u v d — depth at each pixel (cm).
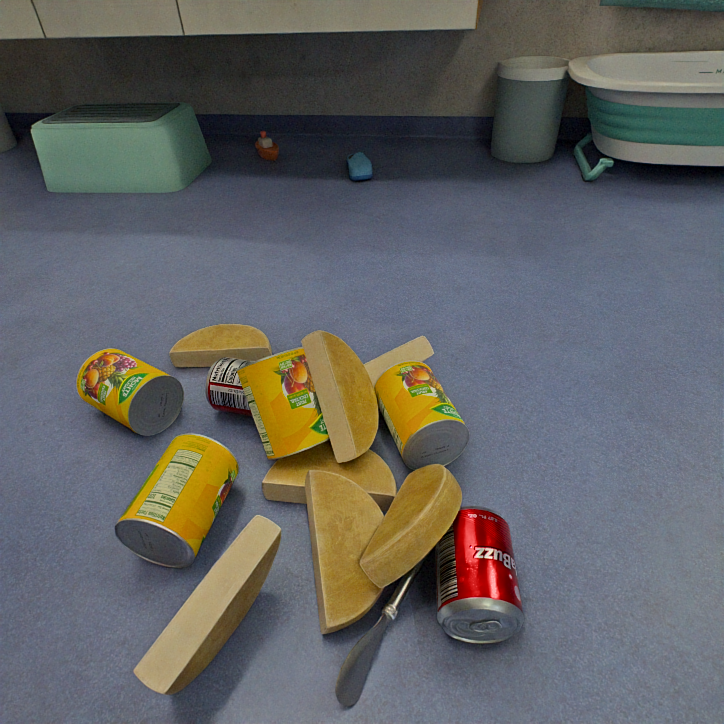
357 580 43.2
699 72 123.0
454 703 38.7
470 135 147.0
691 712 37.6
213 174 132.6
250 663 41.4
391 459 57.1
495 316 77.8
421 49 136.2
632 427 59.3
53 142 120.4
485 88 139.0
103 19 101.6
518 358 69.9
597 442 57.8
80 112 126.9
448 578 40.5
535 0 124.9
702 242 93.3
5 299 87.7
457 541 42.2
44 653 42.7
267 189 122.8
